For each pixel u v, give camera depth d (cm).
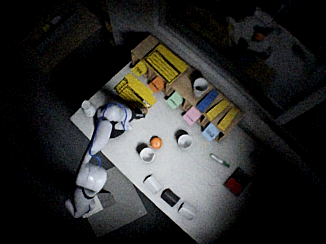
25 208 226.2
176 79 150.7
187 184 154.8
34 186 232.3
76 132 247.9
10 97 253.2
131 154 157.6
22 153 239.5
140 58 153.0
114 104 114.3
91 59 268.0
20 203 227.0
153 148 159.2
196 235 147.4
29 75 260.5
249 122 156.8
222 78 149.1
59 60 242.4
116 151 157.6
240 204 153.1
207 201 152.7
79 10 258.4
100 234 224.1
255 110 145.2
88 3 286.8
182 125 163.7
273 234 148.7
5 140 241.5
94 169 92.8
